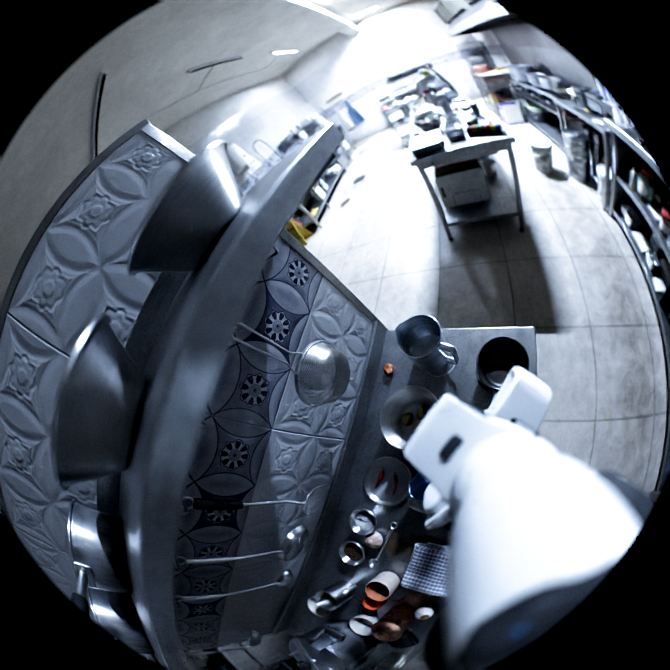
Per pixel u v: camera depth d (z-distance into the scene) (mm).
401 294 1890
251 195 228
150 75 563
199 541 289
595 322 689
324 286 602
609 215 576
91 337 112
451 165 1441
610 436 397
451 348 486
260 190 189
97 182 176
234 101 2592
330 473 610
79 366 93
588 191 743
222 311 120
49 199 582
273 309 479
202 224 179
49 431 125
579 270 838
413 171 2631
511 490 53
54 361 154
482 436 120
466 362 567
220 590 271
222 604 252
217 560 249
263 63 1989
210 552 298
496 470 79
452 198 1542
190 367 105
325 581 452
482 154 860
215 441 365
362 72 2942
